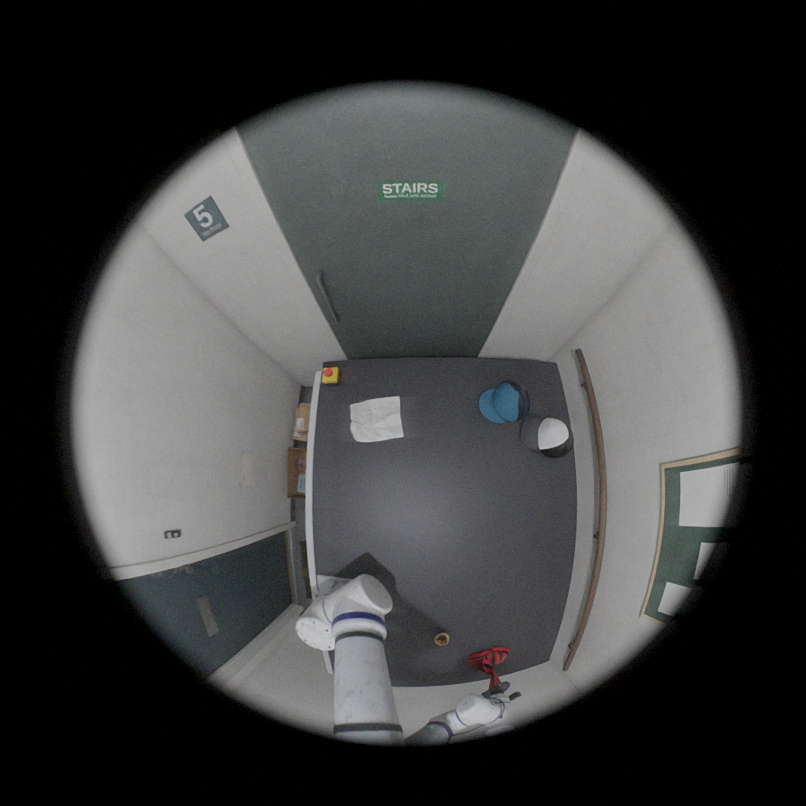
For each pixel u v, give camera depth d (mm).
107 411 243
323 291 760
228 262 549
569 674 360
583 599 652
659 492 426
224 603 643
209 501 748
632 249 369
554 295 772
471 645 575
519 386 801
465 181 360
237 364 1020
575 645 456
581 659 377
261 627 831
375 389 926
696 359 263
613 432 757
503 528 746
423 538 751
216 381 859
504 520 755
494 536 739
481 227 516
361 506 793
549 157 204
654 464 481
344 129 192
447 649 575
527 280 706
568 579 638
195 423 717
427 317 1022
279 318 971
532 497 774
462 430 865
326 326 1058
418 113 157
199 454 731
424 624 630
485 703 206
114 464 258
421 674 521
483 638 584
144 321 365
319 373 962
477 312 961
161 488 472
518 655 518
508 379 923
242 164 196
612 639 299
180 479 589
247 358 1108
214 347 816
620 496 654
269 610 1006
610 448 771
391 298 891
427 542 746
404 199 437
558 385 909
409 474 824
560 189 291
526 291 789
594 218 342
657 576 275
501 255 619
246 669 400
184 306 561
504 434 854
